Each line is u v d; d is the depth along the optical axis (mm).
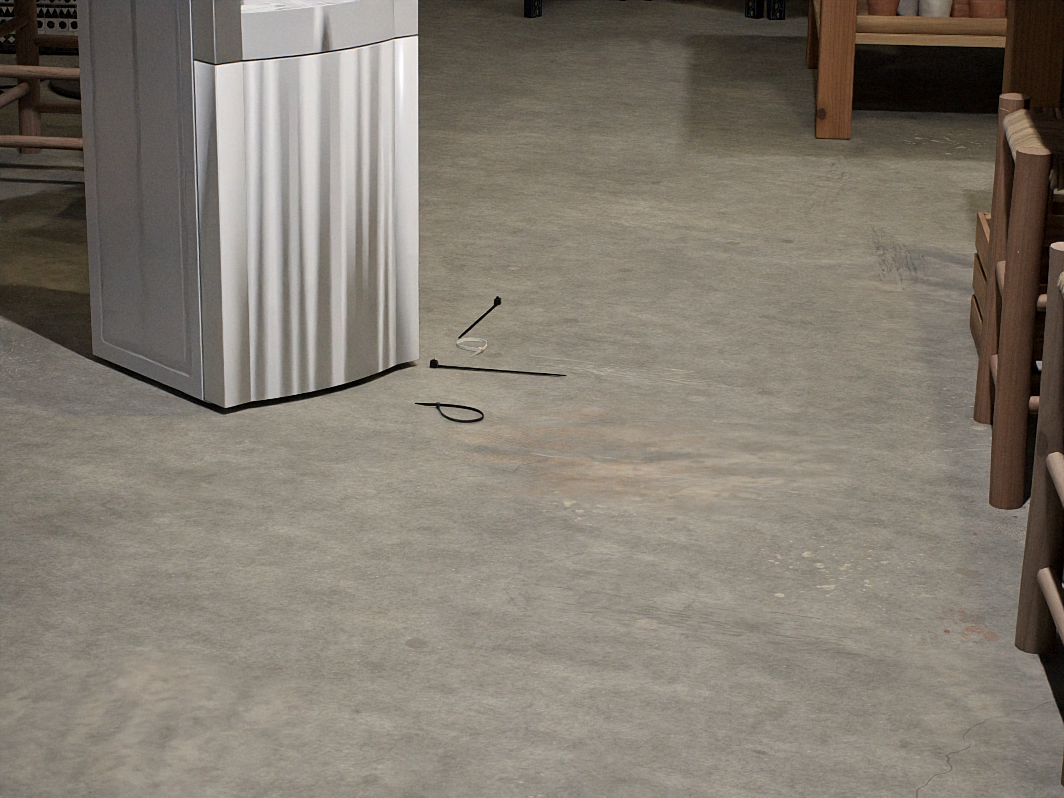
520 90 5537
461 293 4028
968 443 3377
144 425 3409
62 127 5137
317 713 2575
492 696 2617
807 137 5126
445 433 3392
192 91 3345
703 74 5728
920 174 4832
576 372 3649
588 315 3920
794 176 4805
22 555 2967
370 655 2711
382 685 2640
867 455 3328
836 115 5094
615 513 3117
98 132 3537
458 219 4470
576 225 4440
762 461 3301
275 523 3073
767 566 2960
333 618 2803
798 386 3599
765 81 5661
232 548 2995
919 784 2441
